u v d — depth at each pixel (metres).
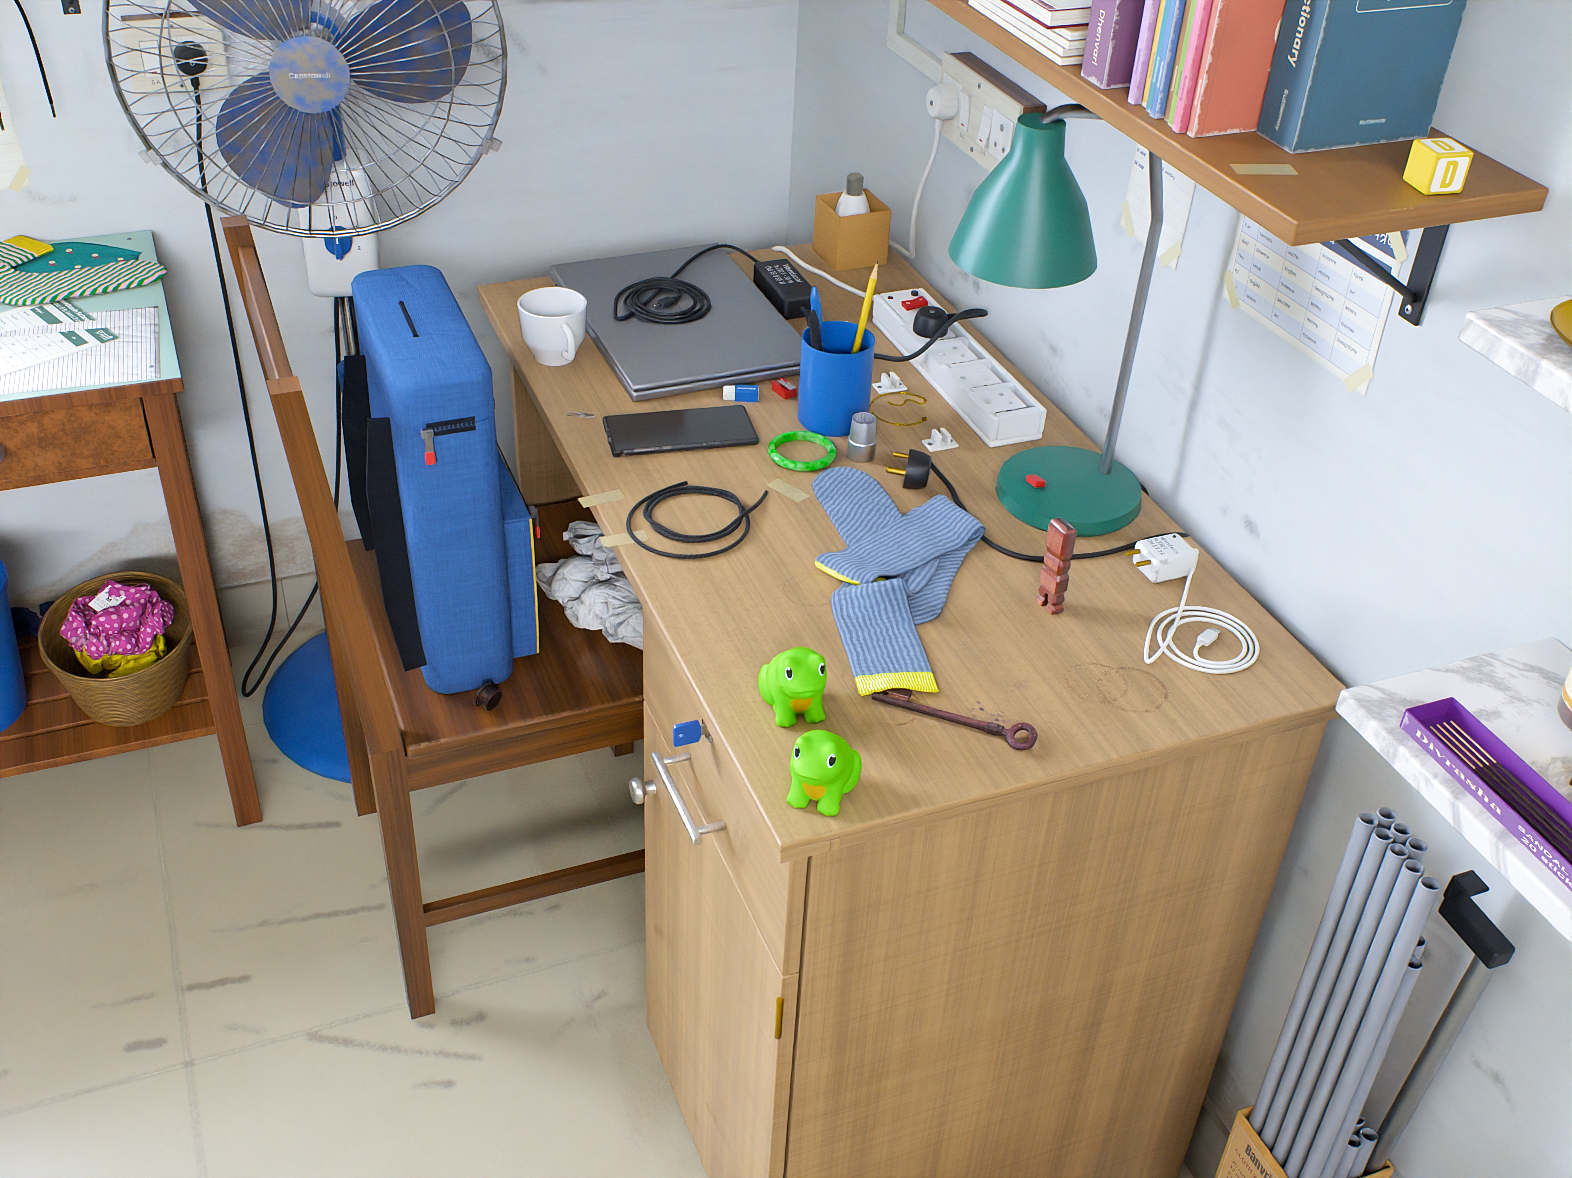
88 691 2.104
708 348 1.834
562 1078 1.945
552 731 1.825
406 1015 2.010
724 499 1.623
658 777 1.640
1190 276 1.561
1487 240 1.206
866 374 1.702
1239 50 1.159
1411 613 1.360
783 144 2.439
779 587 1.507
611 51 2.256
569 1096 1.925
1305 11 1.129
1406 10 1.135
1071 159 1.720
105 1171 1.817
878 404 1.793
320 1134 1.868
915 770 1.312
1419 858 1.264
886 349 1.898
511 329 1.895
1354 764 1.469
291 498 2.470
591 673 1.861
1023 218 1.385
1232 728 1.374
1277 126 1.180
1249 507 1.543
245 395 2.292
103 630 2.134
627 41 2.256
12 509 2.311
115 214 2.129
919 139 2.044
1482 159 1.180
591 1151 1.866
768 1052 1.442
